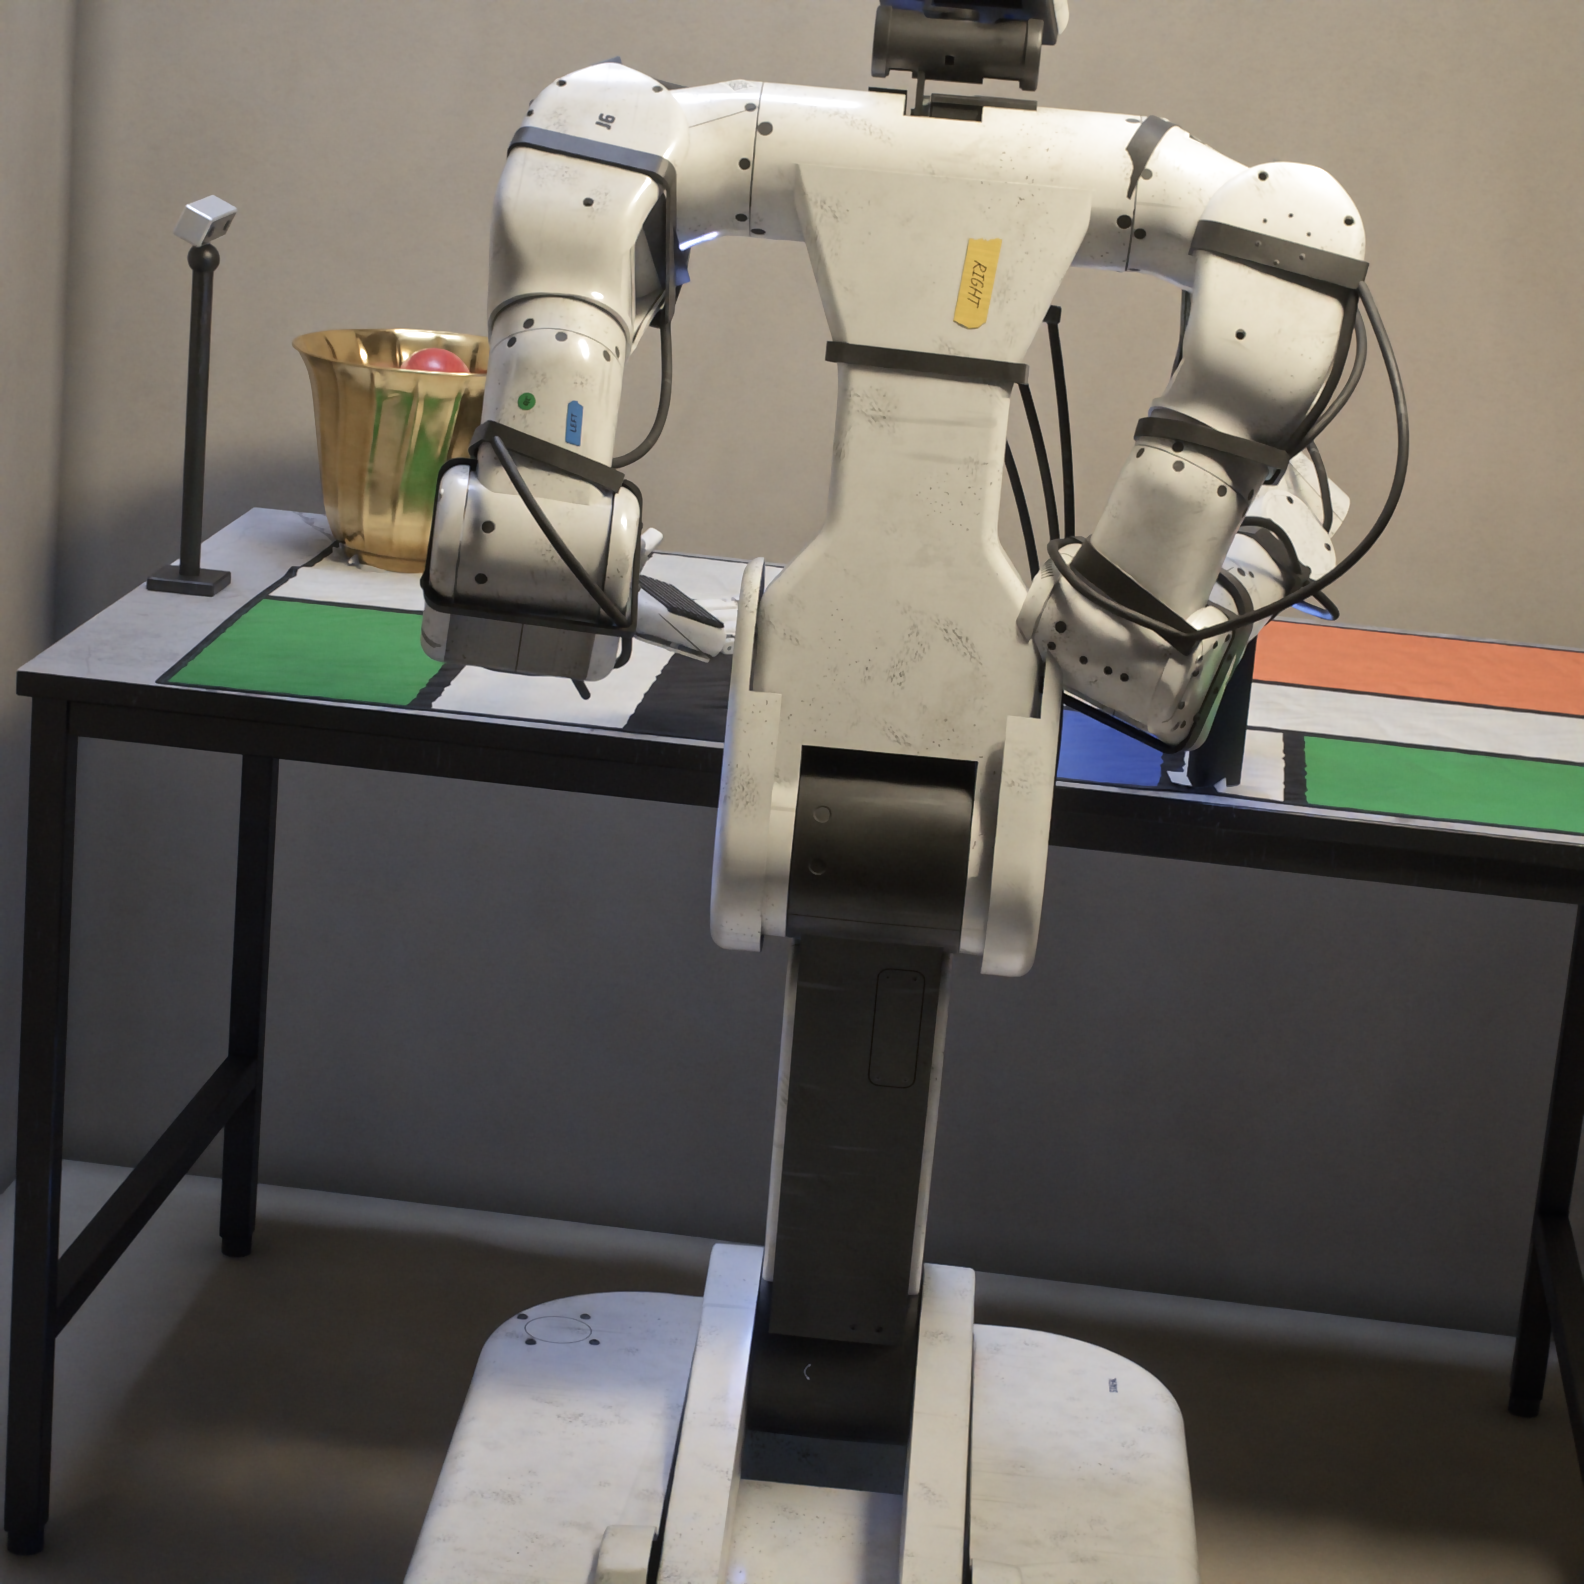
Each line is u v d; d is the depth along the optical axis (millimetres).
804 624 2510
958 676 2510
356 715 2962
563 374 2378
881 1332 2710
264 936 3768
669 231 2460
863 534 2500
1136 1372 2800
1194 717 2523
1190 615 2483
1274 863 2917
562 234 2403
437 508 2369
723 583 3533
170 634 3147
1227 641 2510
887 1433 2740
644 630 2801
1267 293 2435
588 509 2370
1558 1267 3541
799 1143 2638
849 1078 2609
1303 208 2441
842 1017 2586
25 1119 3088
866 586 2504
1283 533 2664
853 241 2475
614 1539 2411
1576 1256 3572
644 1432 2626
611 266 2406
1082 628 2487
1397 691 3331
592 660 2431
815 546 2506
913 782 2529
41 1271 3120
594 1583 2401
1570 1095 3650
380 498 3413
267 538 3559
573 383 2379
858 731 2518
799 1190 2657
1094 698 2514
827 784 2526
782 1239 2678
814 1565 2637
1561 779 3066
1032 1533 2524
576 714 2996
